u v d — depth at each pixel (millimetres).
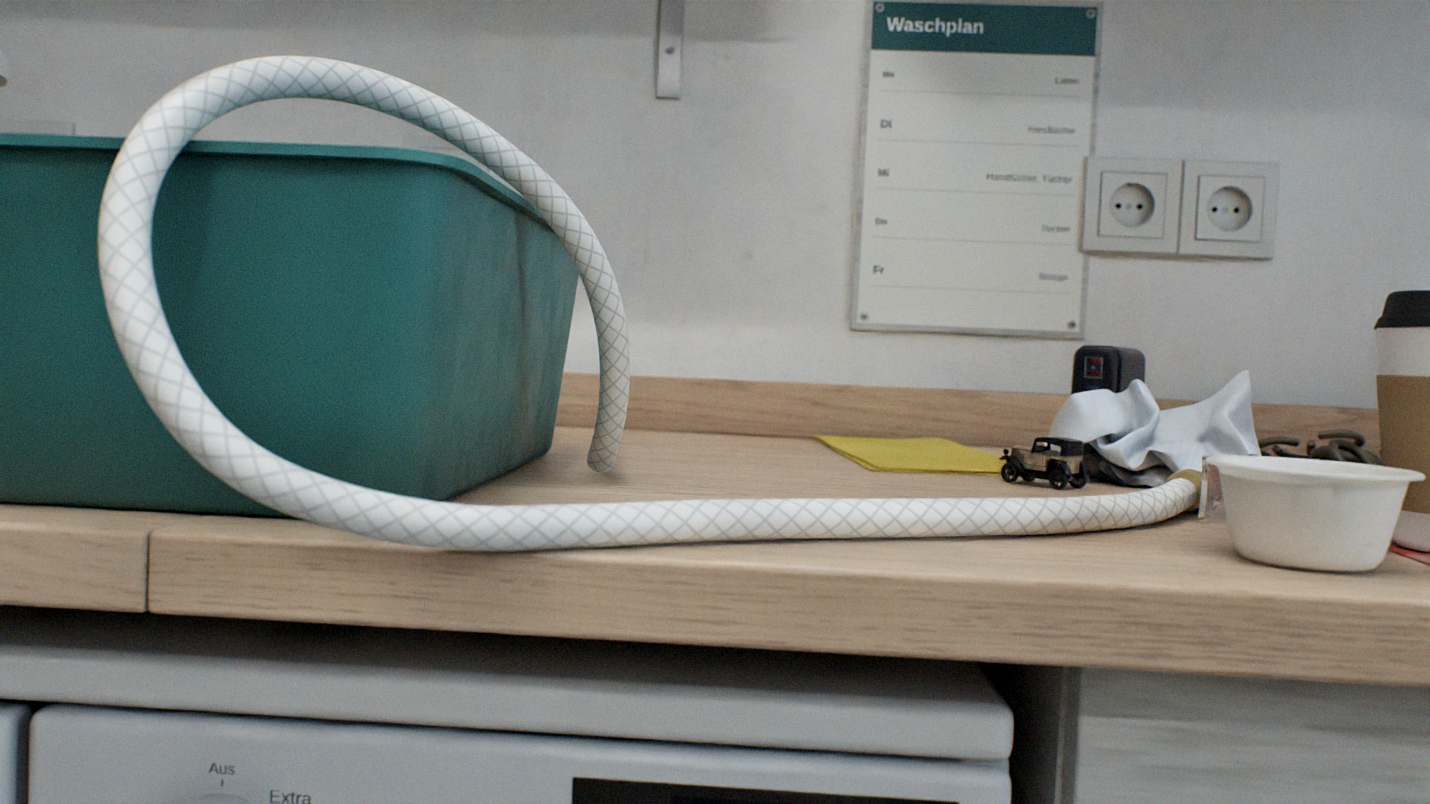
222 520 415
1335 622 366
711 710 412
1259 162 967
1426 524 453
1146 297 986
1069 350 991
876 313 994
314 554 384
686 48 999
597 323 550
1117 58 979
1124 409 712
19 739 432
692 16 998
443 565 382
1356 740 397
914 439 966
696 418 985
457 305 449
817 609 375
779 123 997
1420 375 449
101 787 424
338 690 420
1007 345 994
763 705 411
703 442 883
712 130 1001
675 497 539
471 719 418
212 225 406
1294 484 403
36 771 425
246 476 351
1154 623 369
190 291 410
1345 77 969
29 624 460
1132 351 795
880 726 409
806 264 1001
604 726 415
